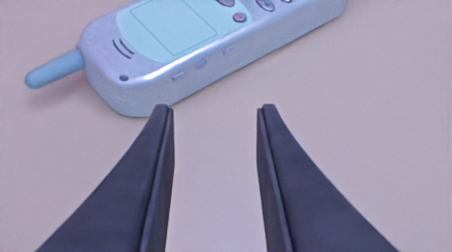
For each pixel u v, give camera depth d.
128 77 0.321
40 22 0.374
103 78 0.327
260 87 0.352
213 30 0.341
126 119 0.336
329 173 0.322
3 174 0.315
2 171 0.316
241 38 0.342
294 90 0.351
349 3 0.392
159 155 0.154
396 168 0.325
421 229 0.306
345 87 0.354
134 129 0.333
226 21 0.345
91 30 0.338
